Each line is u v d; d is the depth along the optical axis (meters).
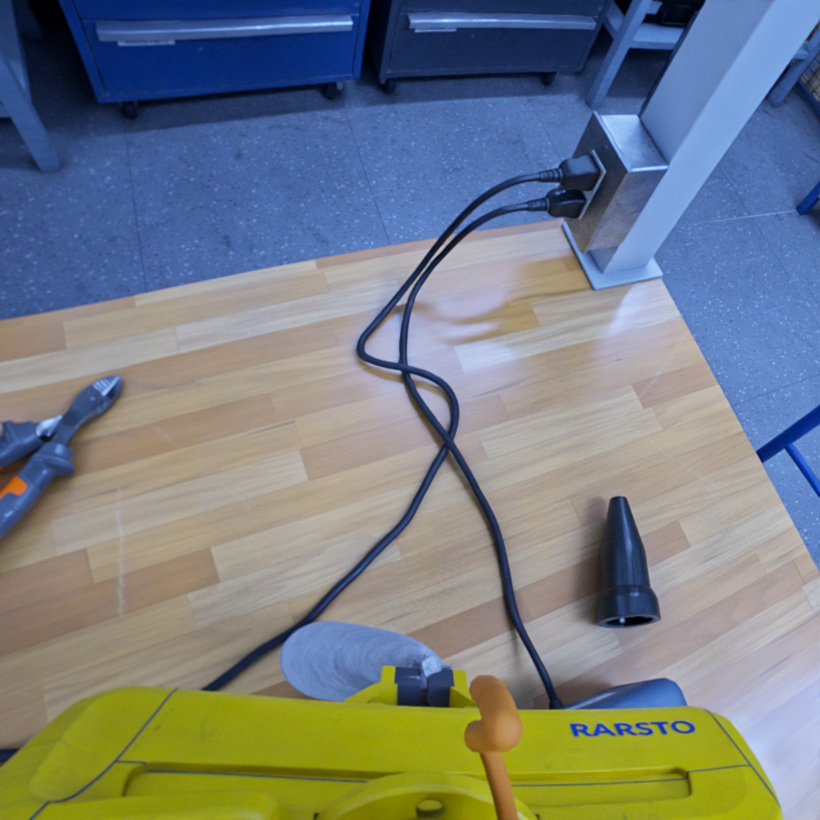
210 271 1.425
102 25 1.205
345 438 0.528
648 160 0.572
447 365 0.599
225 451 0.479
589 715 0.201
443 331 0.613
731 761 0.182
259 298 0.548
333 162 1.714
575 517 0.583
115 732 0.139
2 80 1.138
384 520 0.512
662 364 0.702
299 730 0.160
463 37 1.776
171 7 1.257
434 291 0.629
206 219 1.477
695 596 0.594
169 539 0.431
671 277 2.028
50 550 0.391
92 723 0.139
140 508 0.431
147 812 0.108
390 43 1.668
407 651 0.252
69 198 1.340
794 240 2.367
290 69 1.571
